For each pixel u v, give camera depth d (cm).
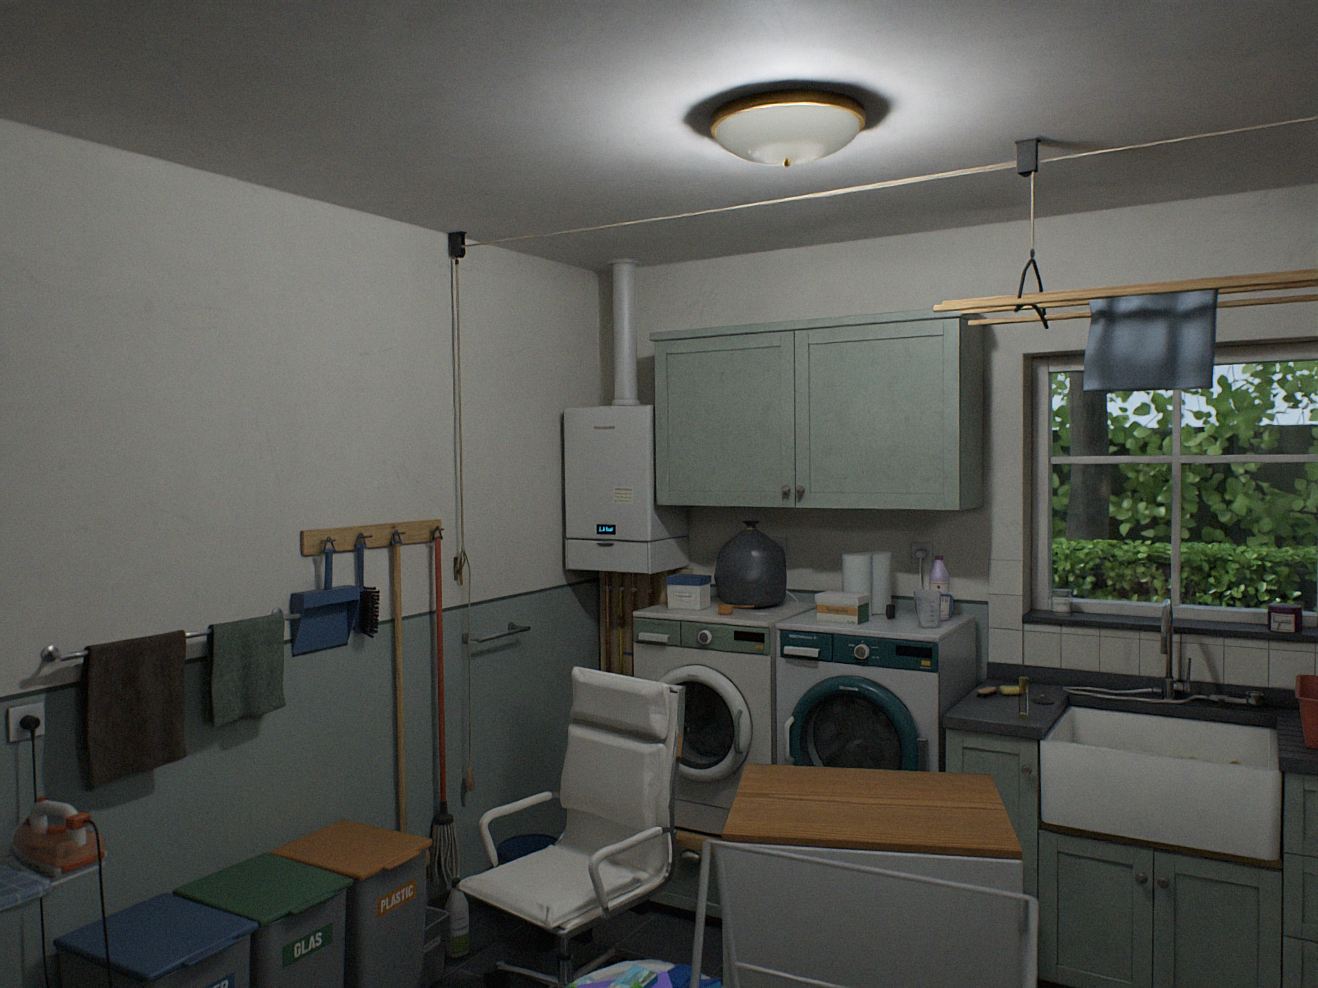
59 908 264.0
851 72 226.8
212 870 302.5
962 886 174.6
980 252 383.5
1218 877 295.9
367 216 352.3
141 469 282.2
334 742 341.9
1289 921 287.2
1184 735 339.8
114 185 274.8
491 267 408.9
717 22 199.5
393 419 363.7
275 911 271.5
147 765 273.3
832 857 262.3
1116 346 267.8
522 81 229.7
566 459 443.8
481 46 209.7
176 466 291.3
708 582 407.5
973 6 193.7
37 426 258.1
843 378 377.5
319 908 283.2
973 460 372.9
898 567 404.8
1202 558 560.3
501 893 299.8
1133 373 266.0
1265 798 286.9
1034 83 235.1
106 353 273.3
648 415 422.0
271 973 270.4
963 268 387.0
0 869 227.9
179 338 291.7
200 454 297.8
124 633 278.4
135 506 280.8
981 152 289.3
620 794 321.2
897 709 344.3
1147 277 354.7
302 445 329.4
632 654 451.9
